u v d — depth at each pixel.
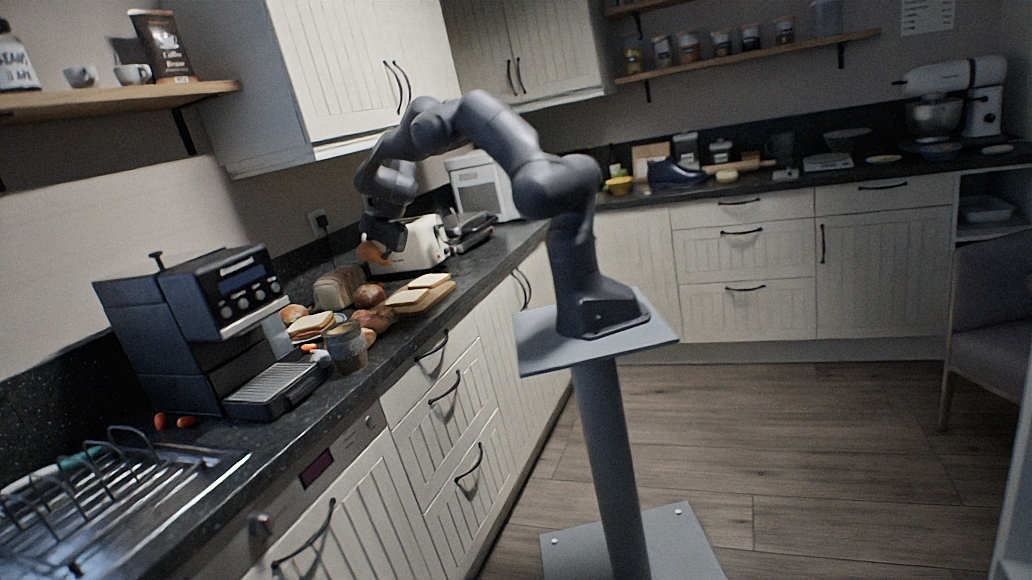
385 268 1.806
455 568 1.422
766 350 2.461
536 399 2.033
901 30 2.204
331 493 1.026
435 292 1.538
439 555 1.357
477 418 1.595
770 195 2.117
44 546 0.768
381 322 1.307
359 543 1.089
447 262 1.836
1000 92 1.905
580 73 2.389
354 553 1.071
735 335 2.410
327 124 1.378
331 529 1.020
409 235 1.729
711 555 1.532
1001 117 2.146
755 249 2.224
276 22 1.230
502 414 1.754
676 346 2.612
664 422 2.215
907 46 2.220
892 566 1.378
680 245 2.329
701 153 2.688
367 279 1.894
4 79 0.901
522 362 1.093
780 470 1.811
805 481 1.738
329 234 1.841
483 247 2.016
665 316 2.490
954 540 1.405
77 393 1.089
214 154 1.450
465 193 2.359
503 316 1.809
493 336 1.729
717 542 1.585
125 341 1.068
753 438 2.000
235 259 0.979
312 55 1.338
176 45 1.240
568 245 1.088
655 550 1.593
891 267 2.065
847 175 1.972
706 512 1.707
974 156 1.850
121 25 1.222
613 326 1.146
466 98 1.101
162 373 1.066
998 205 2.045
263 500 0.879
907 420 1.900
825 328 2.255
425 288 1.586
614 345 1.081
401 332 1.335
